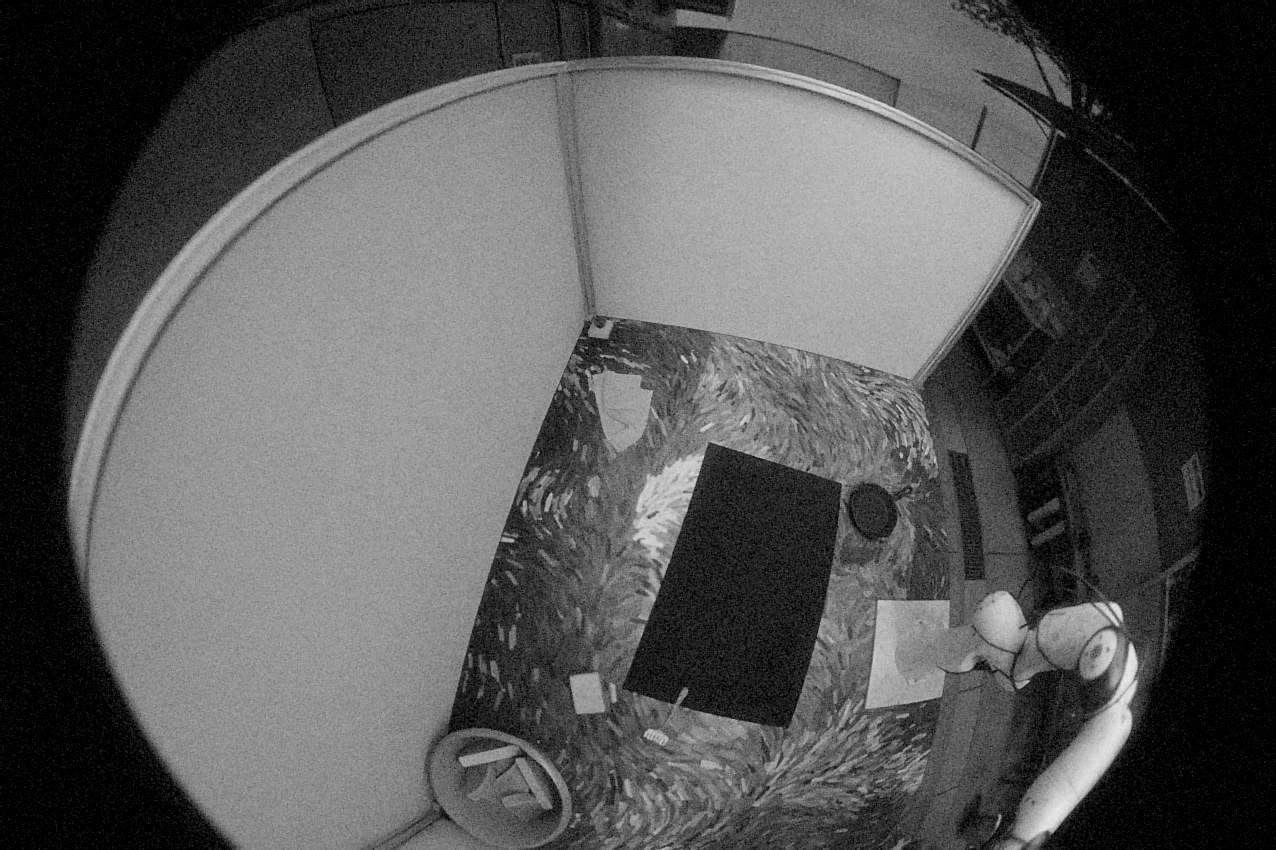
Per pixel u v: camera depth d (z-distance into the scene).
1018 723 0.750
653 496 0.893
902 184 0.554
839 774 0.496
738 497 0.883
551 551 0.823
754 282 0.969
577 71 0.510
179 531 0.108
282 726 0.170
